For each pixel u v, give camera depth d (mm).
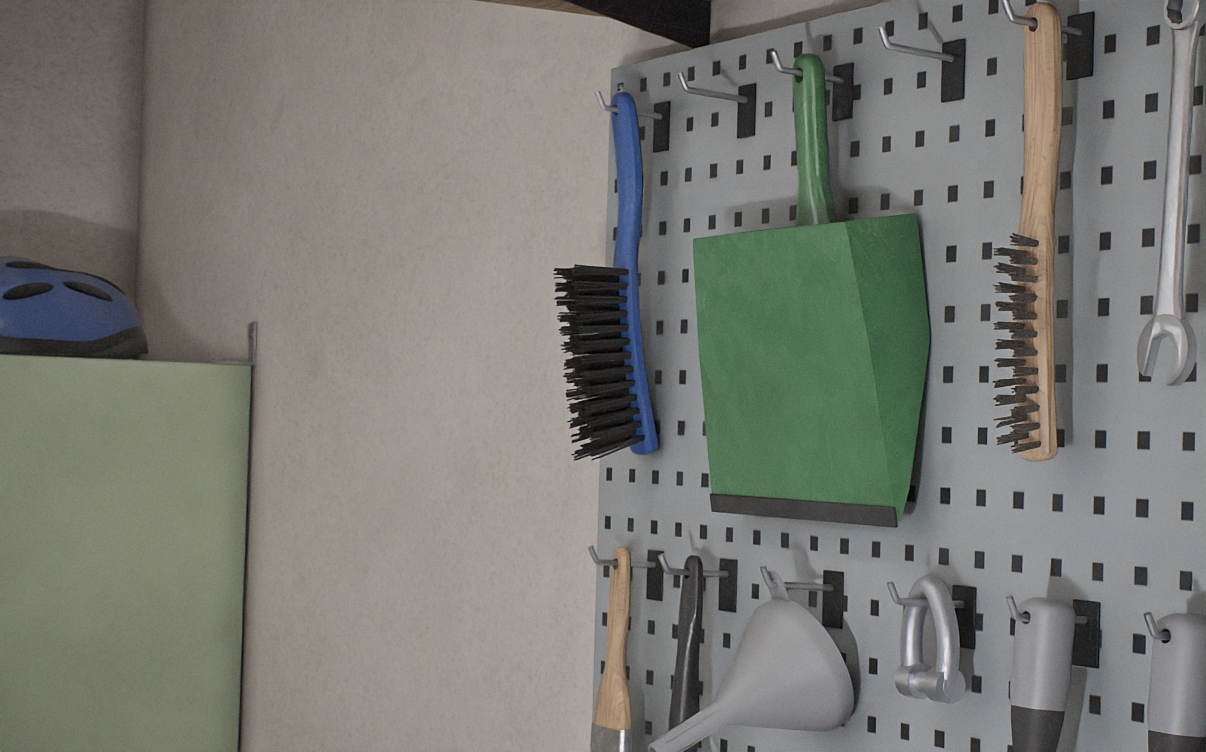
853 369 1574
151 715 2685
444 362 2303
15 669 2608
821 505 1626
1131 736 1394
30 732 2616
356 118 2520
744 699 1609
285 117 2701
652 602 1885
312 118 2629
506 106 2207
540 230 2137
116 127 3149
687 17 1874
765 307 1657
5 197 3074
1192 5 1374
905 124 1614
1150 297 1394
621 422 1875
